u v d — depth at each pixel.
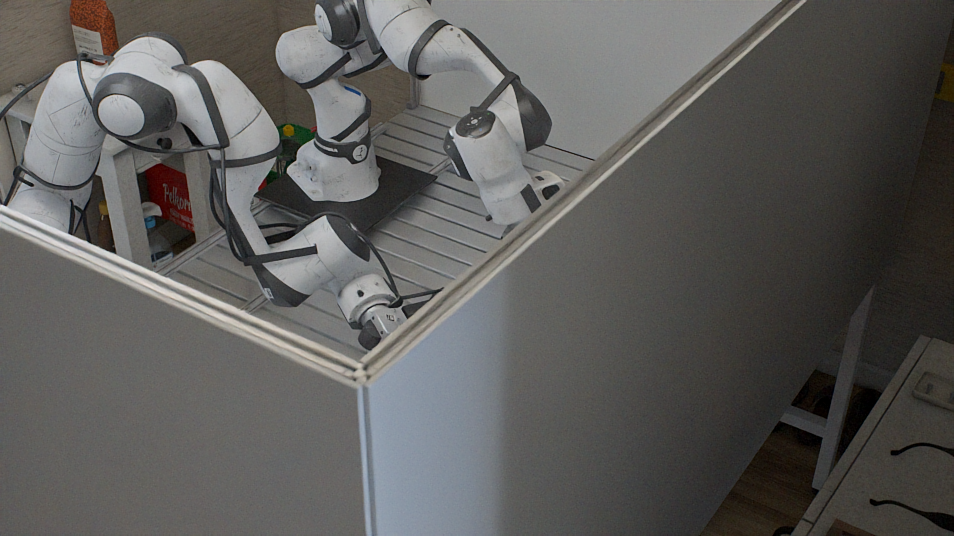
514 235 1.102
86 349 1.130
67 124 1.915
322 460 1.008
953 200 2.983
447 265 2.609
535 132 2.078
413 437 1.024
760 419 2.096
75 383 1.174
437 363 1.016
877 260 2.511
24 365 1.213
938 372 1.957
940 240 3.054
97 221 3.626
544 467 1.305
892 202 2.438
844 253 2.218
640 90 2.799
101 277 1.054
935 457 1.802
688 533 1.937
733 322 1.744
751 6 2.549
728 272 1.639
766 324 1.909
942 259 3.076
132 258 3.175
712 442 1.872
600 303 1.282
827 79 1.731
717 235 1.543
